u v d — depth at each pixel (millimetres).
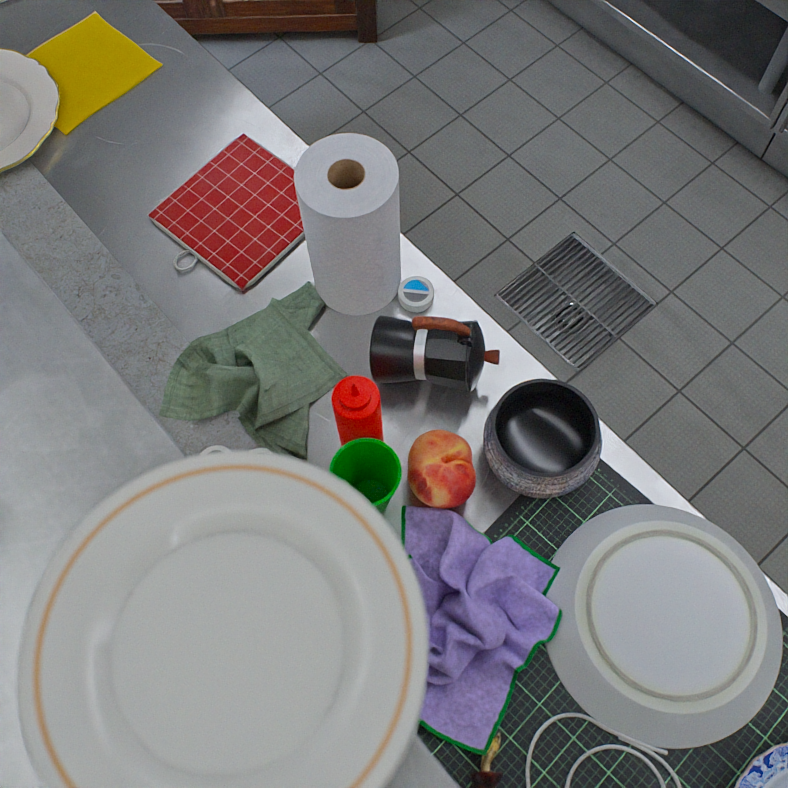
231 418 1139
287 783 516
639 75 2544
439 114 2503
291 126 2500
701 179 2380
